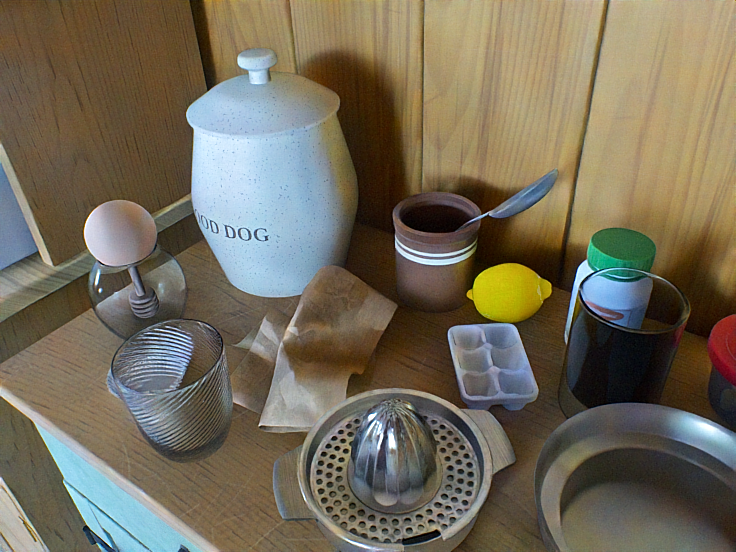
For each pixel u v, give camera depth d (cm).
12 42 61.9
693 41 50.0
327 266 61.7
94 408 55.6
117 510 61.8
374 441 39.6
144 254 58.1
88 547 93.6
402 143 72.7
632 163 58.0
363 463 40.7
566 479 42.9
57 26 65.1
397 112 70.8
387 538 39.6
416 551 38.4
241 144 56.9
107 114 73.1
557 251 67.8
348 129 76.5
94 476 60.0
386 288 68.6
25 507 81.7
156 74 76.9
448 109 66.7
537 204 66.3
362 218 83.2
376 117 73.0
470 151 67.8
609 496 46.2
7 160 65.4
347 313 59.0
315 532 44.9
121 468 50.1
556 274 69.6
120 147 76.0
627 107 55.7
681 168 55.6
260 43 77.7
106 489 59.9
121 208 56.5
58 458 65.6
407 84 68.1
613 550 42.7
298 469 42.5
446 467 43.8
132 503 56.6
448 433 48.1
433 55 64.4
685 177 55.8
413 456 39.5
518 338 57.2
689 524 44.1
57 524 87.2
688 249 59.1
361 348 58.1
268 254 62.1
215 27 80.9
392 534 39.8
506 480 47.8
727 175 53.7
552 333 61.5
